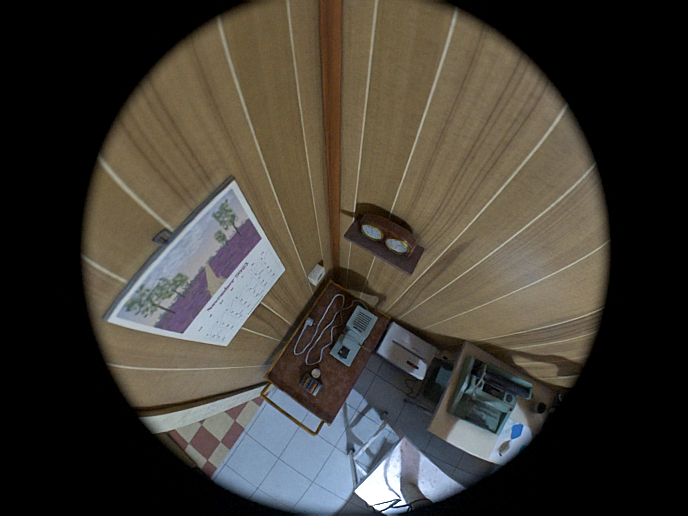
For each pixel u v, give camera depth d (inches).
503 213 19.38
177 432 59.63
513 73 11.26
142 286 12.67
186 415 24.06
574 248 17.30
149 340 15.19
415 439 62.36
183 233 13.82
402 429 63.59
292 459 59.25
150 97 8.34
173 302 15.71
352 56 15.89
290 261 31.79
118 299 11.37
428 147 18.73
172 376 19.65
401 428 63.71
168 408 20.79
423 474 39.80
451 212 22.91
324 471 58.16
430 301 42.36
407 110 17.17
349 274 56.21
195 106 10.57
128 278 11.70
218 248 17.51
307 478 57.08
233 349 29.34
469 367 43.13
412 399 67.27
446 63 13.05
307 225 30.72
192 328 19.16
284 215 24.22
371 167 24.25
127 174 9.23
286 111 16.60
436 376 66.36
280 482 56.10
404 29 12.65
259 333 35.05
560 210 15.84
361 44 14.82
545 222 17.45
